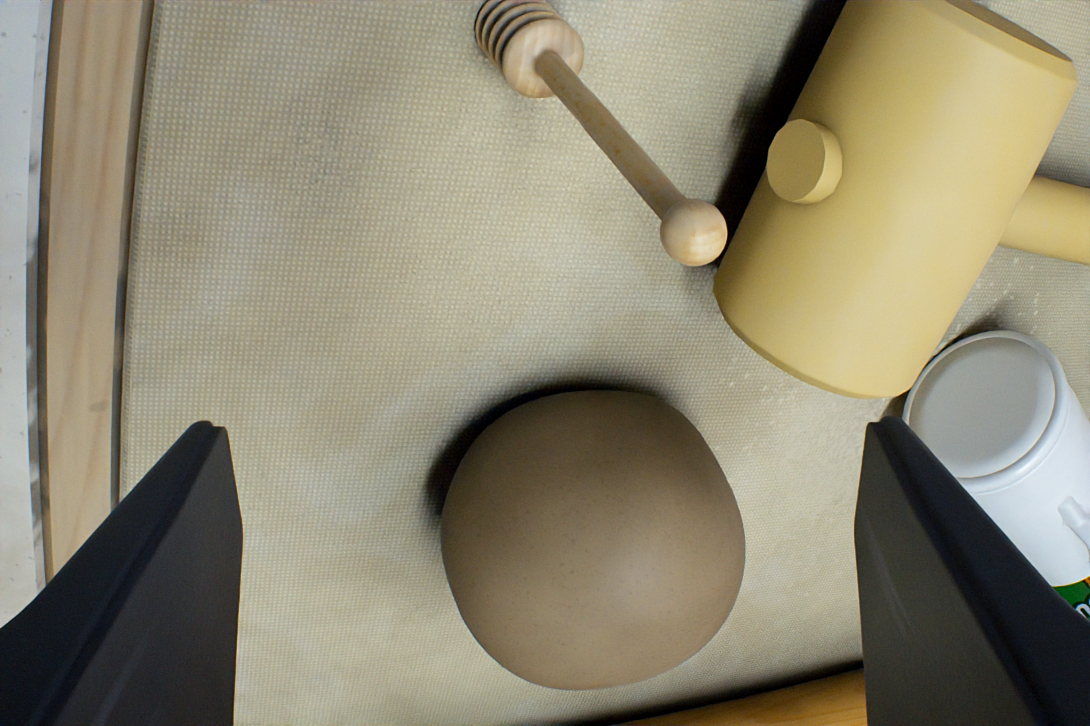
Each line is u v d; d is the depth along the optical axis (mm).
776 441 422
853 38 299
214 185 289
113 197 282
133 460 323
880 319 307
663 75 322
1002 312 434
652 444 336
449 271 330
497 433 345
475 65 299
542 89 280
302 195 300
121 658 69
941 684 75
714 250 212
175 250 294
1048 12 362
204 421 93
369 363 336
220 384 321
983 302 426
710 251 212
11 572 327
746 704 491
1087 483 407
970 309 425
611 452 329
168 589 78
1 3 243
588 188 332
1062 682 62
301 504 355
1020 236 352
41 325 294
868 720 91
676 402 391
